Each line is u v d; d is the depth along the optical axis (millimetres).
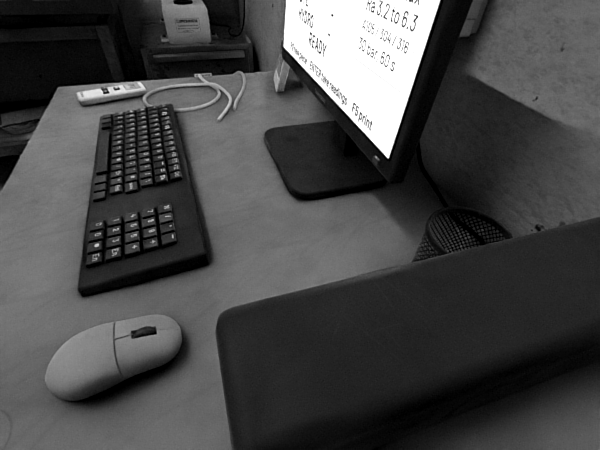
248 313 128
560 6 333
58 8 1257
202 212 469
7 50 1788
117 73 1489
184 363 312
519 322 129
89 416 276
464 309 133
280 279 387
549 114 363
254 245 425
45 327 333
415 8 282
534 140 385
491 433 145
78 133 619
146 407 283
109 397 288
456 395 114
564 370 150
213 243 426
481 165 465
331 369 113
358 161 555
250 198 495
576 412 152
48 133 615
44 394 288
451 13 251
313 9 482
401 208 491
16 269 385
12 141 1585
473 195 490
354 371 113
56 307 350
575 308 135
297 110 725
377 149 371
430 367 115
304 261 409
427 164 577
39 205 467
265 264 403
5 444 260
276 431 99
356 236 444
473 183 485
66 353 280
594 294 140
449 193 538
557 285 143
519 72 387
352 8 379
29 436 265
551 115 361
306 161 550
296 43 568
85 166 541
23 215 451
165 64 1555
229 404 107
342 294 136
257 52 1722
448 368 115
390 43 321
